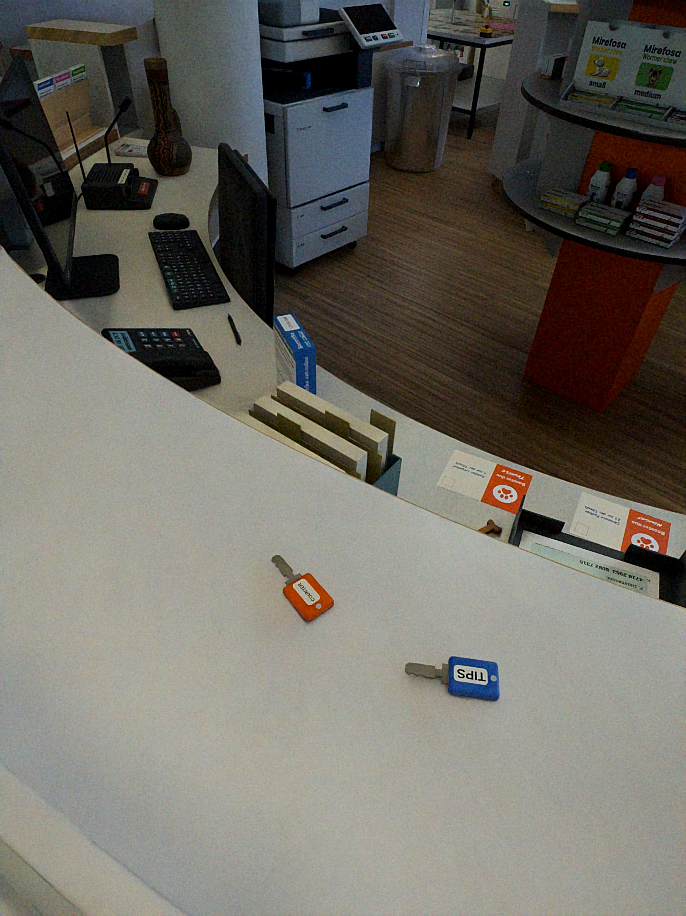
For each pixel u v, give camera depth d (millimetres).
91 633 413
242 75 2296
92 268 1540
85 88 2226
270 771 352
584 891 314
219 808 337
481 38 4592
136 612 426
